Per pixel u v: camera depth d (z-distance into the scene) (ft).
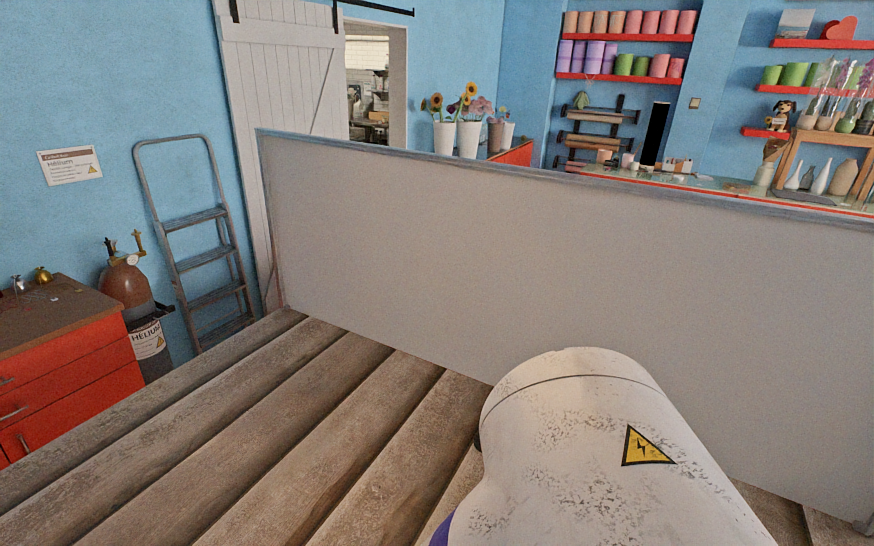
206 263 8.099
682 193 2.954
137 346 6.969
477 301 4.208
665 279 3.281
